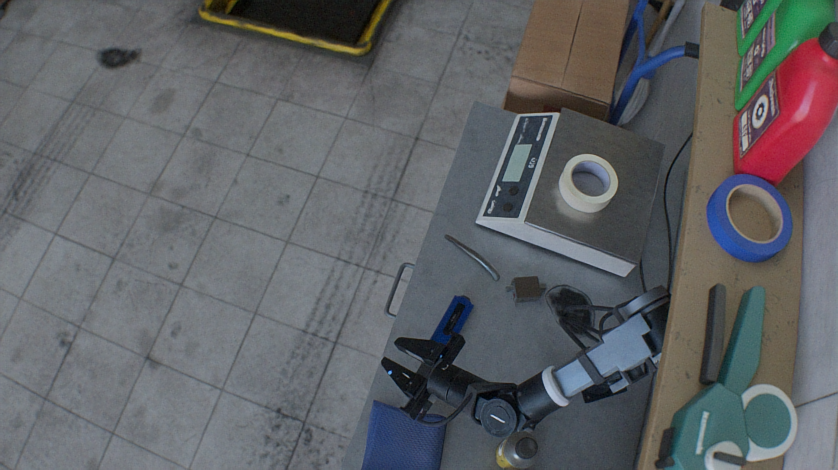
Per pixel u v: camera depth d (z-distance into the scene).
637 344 0.747
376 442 1.074
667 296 0.808
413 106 2.446
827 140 0.713
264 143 2.355
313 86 2.481
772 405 0.580
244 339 2.015
